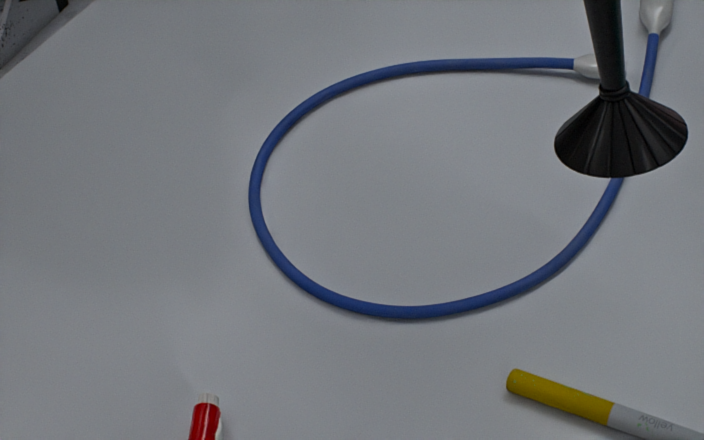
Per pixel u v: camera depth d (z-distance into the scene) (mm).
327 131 563
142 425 480
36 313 515
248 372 490
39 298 520
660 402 468
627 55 578
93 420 482
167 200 547
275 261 518
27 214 548
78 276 525
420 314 496
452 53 587
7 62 939
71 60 605
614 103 340
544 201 530
